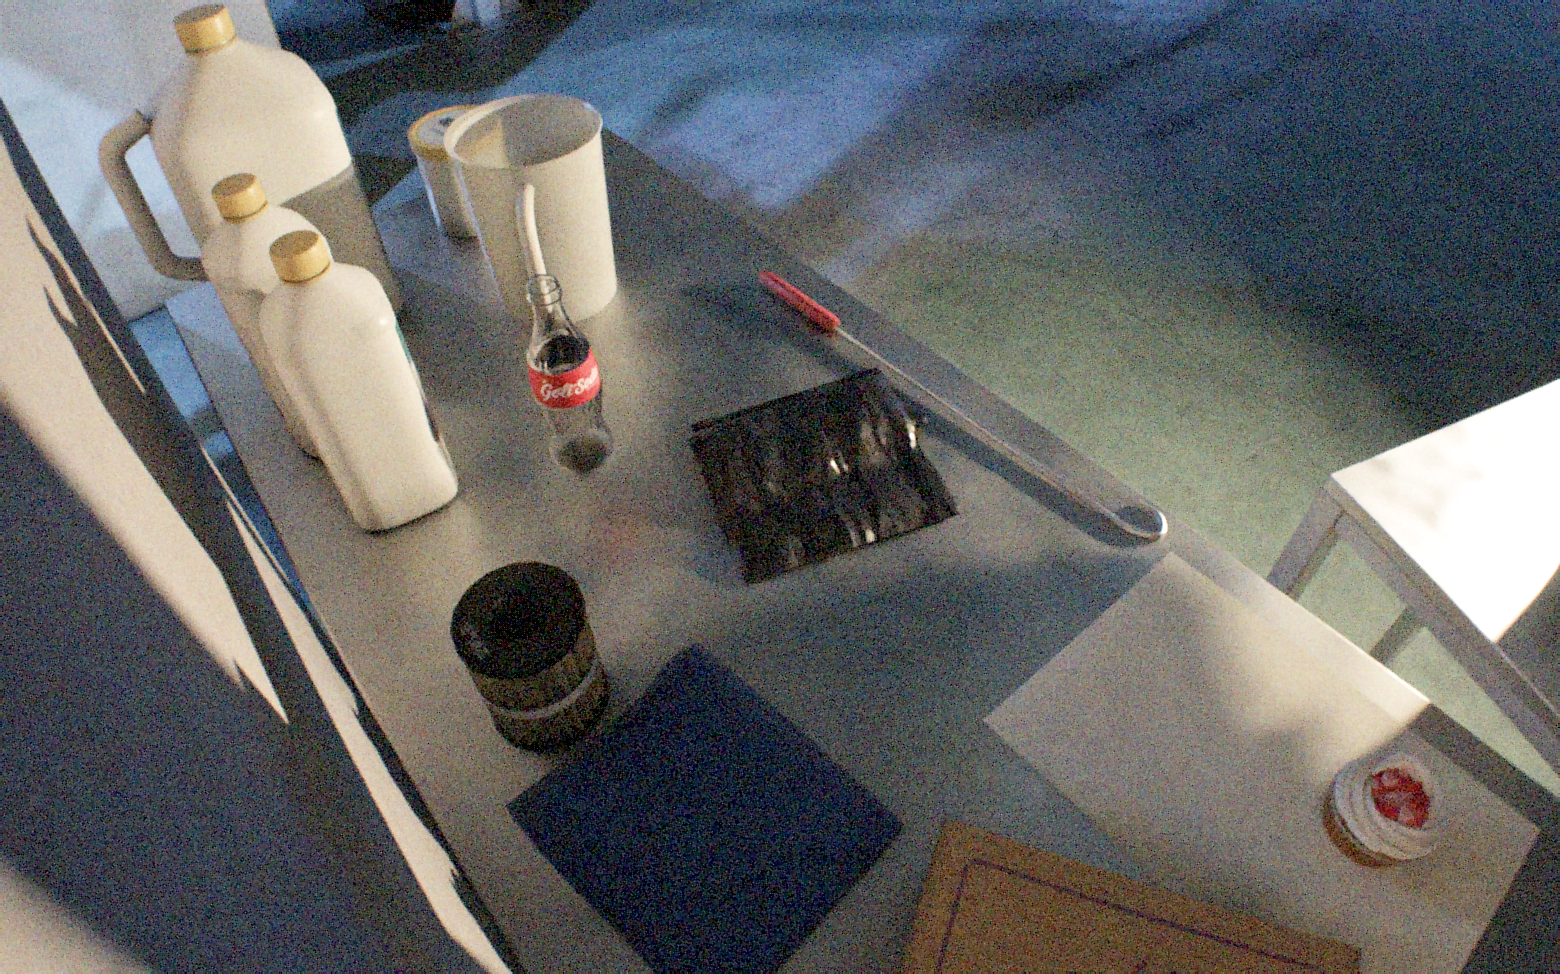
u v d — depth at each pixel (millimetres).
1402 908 490
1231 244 2445
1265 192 2638
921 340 2168
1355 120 2985
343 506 713
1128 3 3688
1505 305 2268
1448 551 679
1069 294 2289
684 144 2842
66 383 470
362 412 615
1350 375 2073
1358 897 496
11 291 439
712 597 651
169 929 212
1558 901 483
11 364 367
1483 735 1439
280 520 703
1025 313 2236
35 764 192
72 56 1842
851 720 585
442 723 584
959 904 433
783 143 2840
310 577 665
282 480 733
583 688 550
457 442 761
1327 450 1906
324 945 346
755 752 554
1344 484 729
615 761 561
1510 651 615
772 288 888
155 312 2288
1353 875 505
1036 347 2147
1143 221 2522
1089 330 2189
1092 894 434
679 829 531
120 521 429
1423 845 478
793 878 508
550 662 507
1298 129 2925
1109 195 2617
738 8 3630
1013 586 656
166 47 1965
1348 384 2051
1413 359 2113
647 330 862
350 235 790
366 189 2687
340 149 747
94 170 2004
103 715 257
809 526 681
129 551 413
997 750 569
